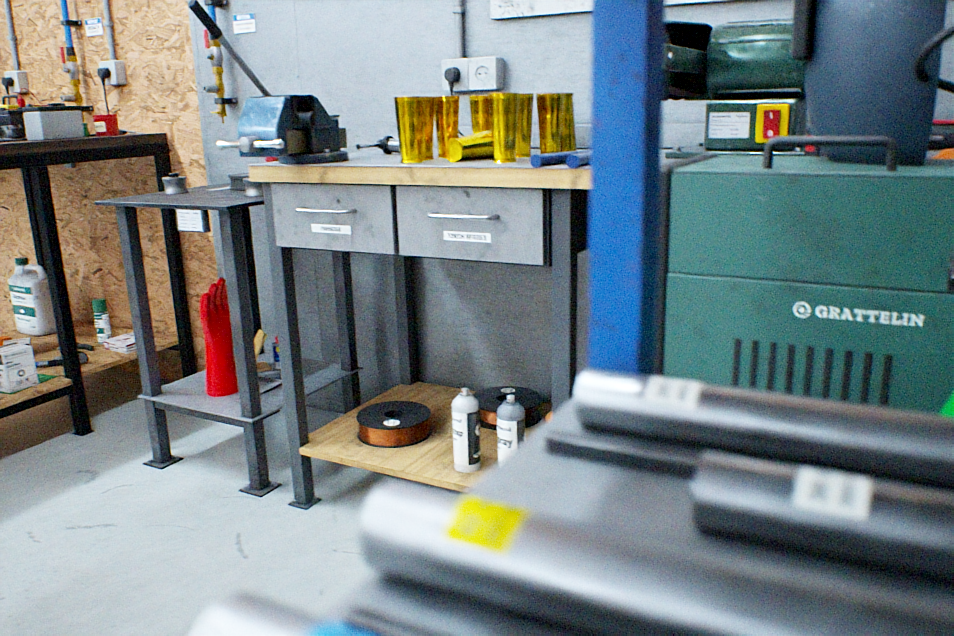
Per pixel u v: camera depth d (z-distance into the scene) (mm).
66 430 2686
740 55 1562
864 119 989
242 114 1727
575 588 301
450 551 327
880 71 955
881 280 917
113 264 3167
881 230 904
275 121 1675
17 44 3117
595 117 545
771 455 462
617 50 526
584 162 1498
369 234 1767
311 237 1850
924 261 890
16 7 3065
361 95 2398
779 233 959
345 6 2345
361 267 2565
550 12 2033
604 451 466
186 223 2019
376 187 1726
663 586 288
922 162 977
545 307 2282
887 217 897
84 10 2883
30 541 1977
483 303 2379
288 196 1852
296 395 2037
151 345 2313
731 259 995
